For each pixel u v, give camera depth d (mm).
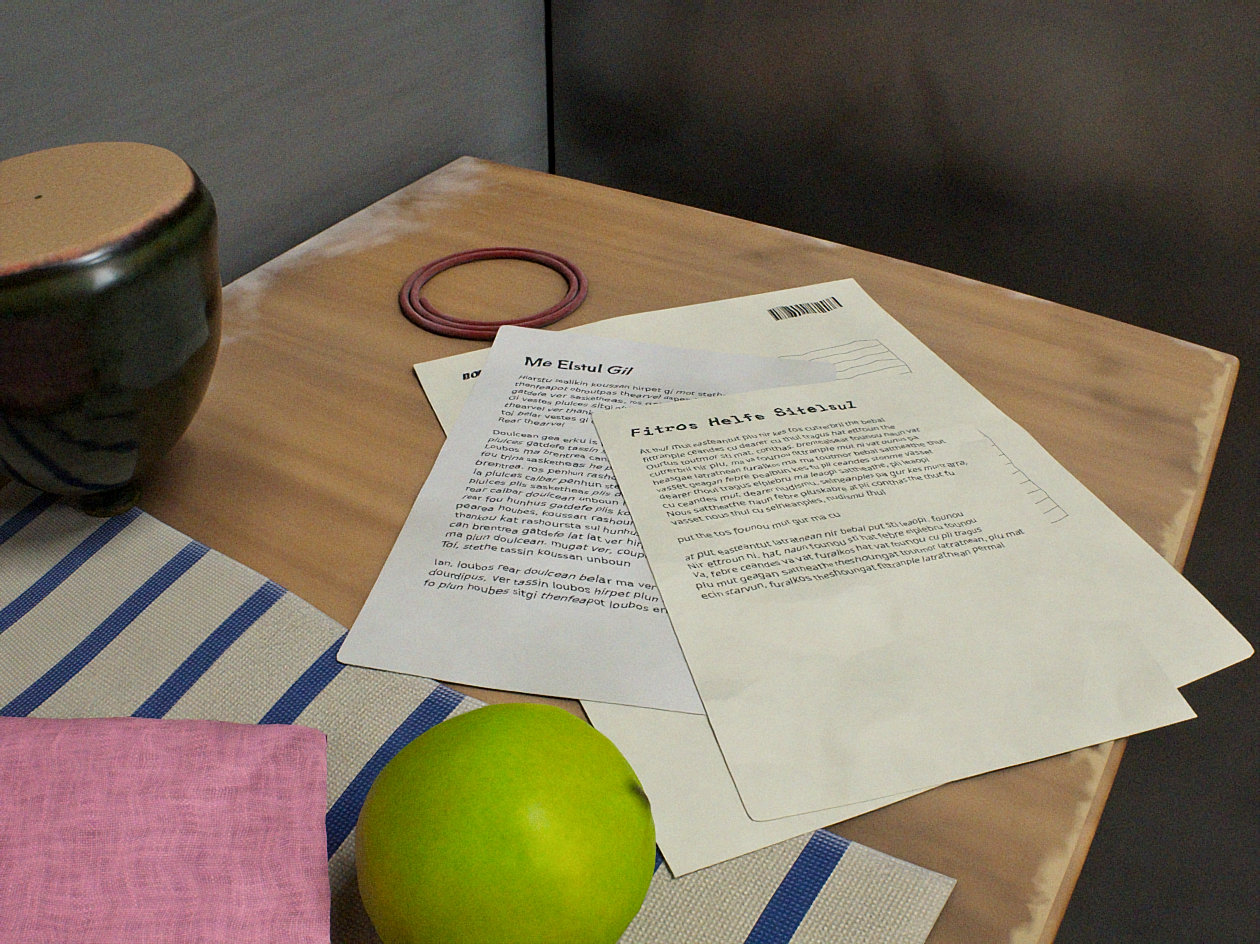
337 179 637
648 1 710
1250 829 791
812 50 675
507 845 246
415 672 370
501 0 709
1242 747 761
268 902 278
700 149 747
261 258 605
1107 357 538
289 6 562
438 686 366
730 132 730
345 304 566
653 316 548
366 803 273
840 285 581
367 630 385
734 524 431
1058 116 621
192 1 508
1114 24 580
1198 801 803
